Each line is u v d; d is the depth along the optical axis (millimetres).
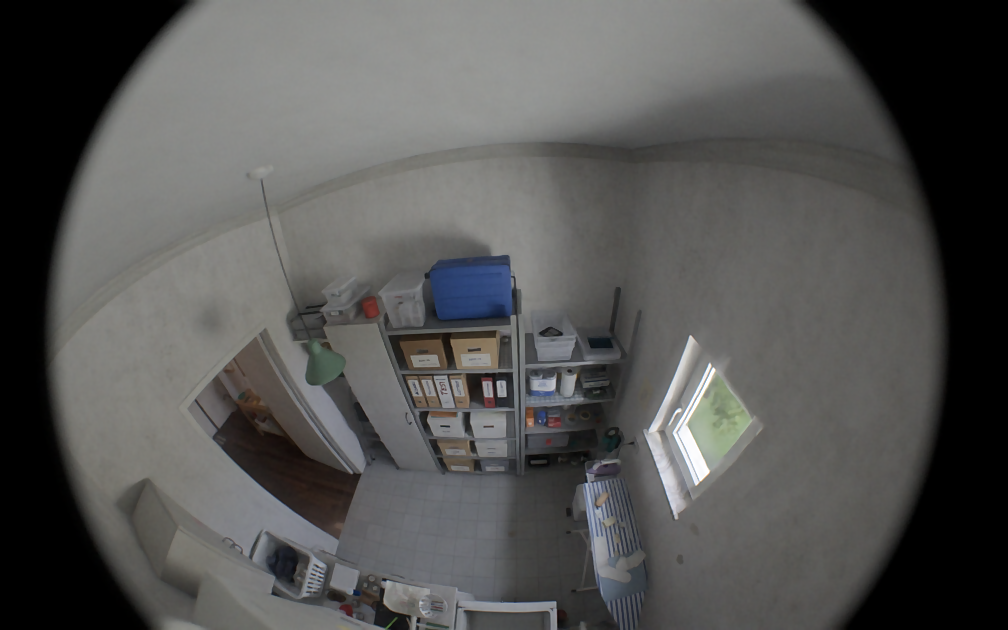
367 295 1930
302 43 112
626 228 1571
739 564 414
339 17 97
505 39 228
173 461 516
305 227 1596
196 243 775
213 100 97
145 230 226
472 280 1513
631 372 1769
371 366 1797
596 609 1276
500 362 1815
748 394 635
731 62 121
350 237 1664
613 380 2149
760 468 504
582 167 1376
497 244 1696
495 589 1569
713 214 753
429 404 2017
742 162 491
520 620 1013
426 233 1661
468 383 2047
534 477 2573
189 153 159
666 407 1324
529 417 2128
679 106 391
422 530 2085
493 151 1333
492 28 195
